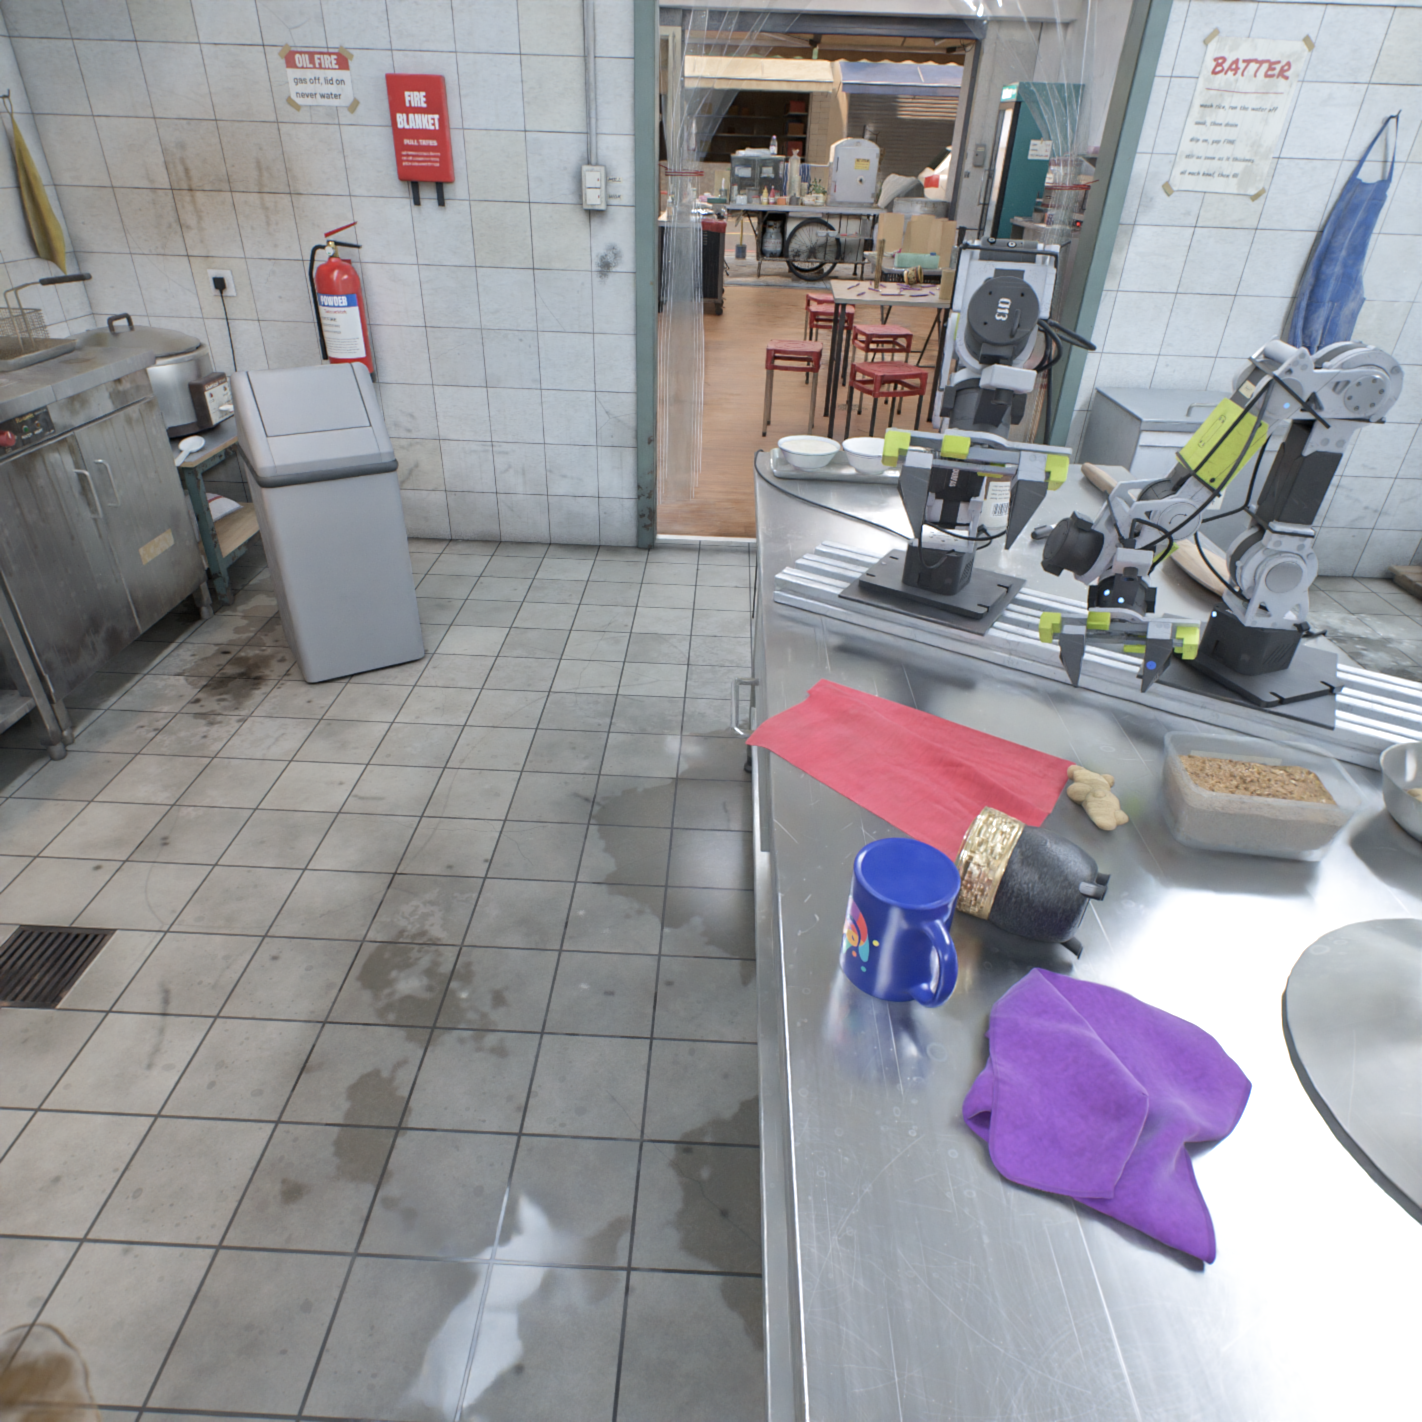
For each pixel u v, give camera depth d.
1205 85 2.784
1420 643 3.123
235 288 3.189
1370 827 0.919
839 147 10.363
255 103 2.896
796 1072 0.656
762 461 1.916
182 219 3.080
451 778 2.303
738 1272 1.316
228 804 2.188
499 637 2.957
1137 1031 0.683
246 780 2.270
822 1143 0.610
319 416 2.396
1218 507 3.004
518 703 2.617
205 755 2.355
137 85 2.882
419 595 3.206
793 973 0.734
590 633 3.000
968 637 1.193
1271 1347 0.513
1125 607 1.016
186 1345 1.216
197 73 2.860
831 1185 0.585
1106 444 3.131
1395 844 0.897
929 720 1.064
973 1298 0.530
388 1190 1.403
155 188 3.033
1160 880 0.842
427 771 2.325
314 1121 1.496
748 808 2.236
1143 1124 0.594
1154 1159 0.581
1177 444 2.901
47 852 2.025
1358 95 2.786
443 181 2.958
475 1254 1.326
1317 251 2.996
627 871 2.030
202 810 2.166
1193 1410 0.486
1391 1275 0.548
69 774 2.269
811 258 10.894
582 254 3.094
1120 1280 0.541
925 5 8.709
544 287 3.153
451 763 2.358
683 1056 1.624
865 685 1.131
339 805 2.197
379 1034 1.644
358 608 2.616
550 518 3.598
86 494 2.380
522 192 3.002
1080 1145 0.601
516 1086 1.563
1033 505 0.797
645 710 2.605
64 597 2.317
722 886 1.998
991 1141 0.606
